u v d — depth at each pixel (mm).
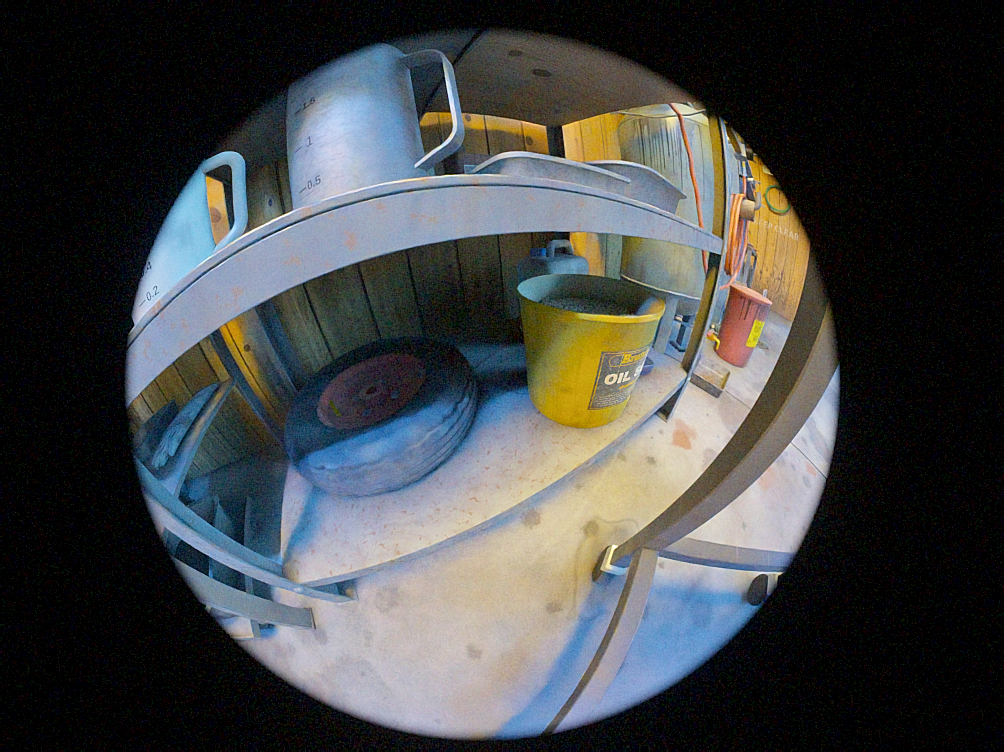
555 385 345
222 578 156
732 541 234
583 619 236
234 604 99
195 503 239
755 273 1418
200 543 80
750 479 77
